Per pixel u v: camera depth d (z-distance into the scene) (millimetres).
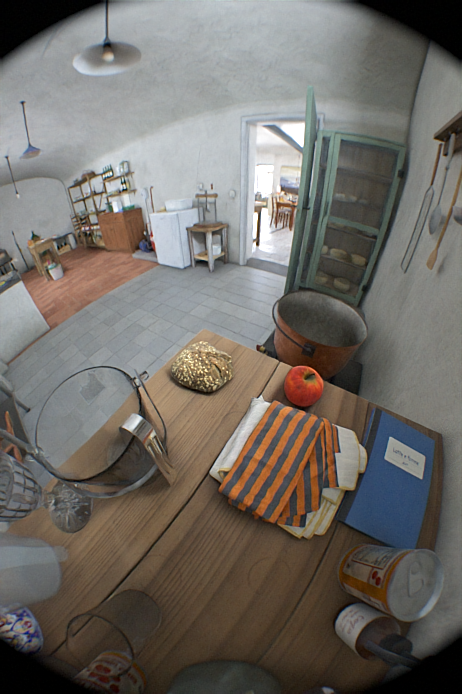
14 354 1534
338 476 214
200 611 115
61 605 80
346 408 316
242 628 98
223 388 354
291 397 305
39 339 1748
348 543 165
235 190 2120
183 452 271
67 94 715
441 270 421
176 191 2517
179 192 2508
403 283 782
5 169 1624
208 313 1972
